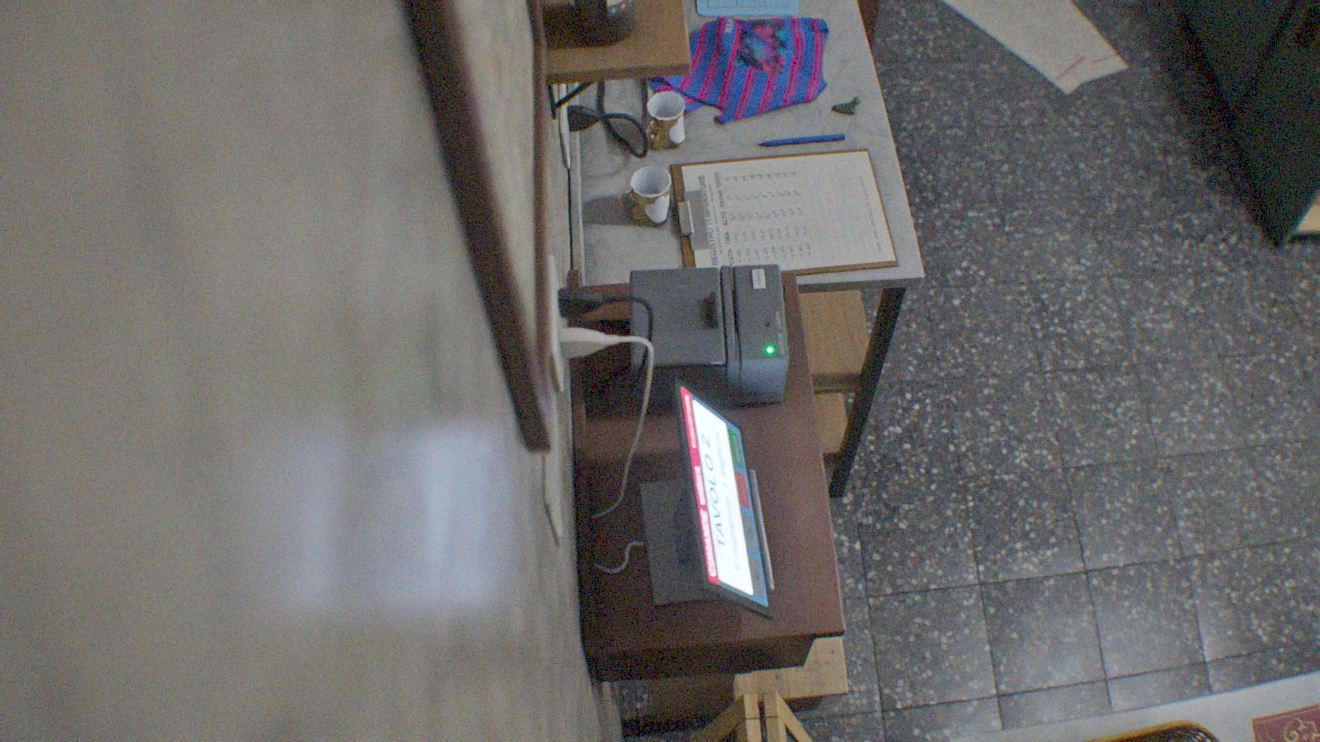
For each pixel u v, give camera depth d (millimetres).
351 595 338
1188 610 2325
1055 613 2339
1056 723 1363
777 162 1784
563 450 1252
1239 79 2829
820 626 1337
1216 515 2429
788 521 1402
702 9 1955
